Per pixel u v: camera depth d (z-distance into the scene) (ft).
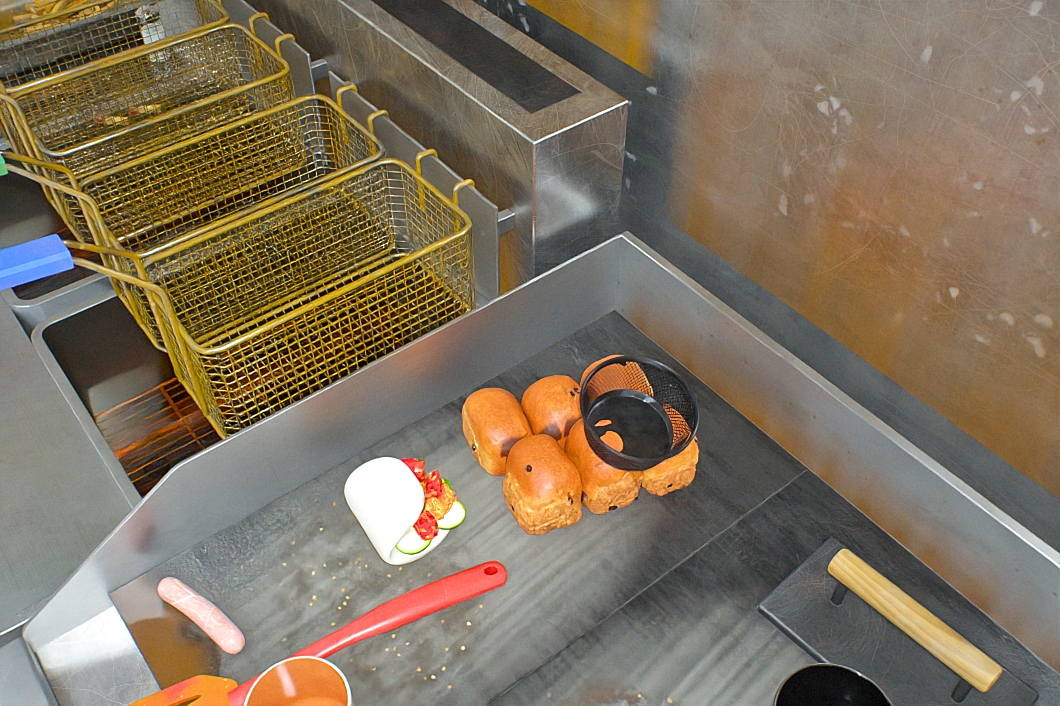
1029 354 2.668
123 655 2.889
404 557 2.964
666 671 2.787
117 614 2.980
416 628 2.875
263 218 4.347
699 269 3.658
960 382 2.902
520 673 2.782
